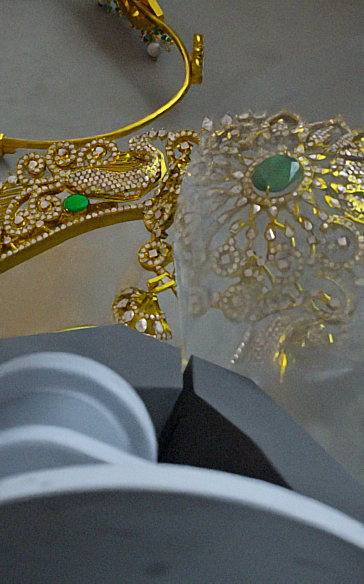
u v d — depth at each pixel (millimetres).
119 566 71
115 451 95
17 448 92
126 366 169
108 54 406
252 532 78
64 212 301
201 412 169
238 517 80
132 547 73
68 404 104
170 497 82
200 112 394
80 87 394
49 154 303
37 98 388
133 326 282
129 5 408
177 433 172
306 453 165
